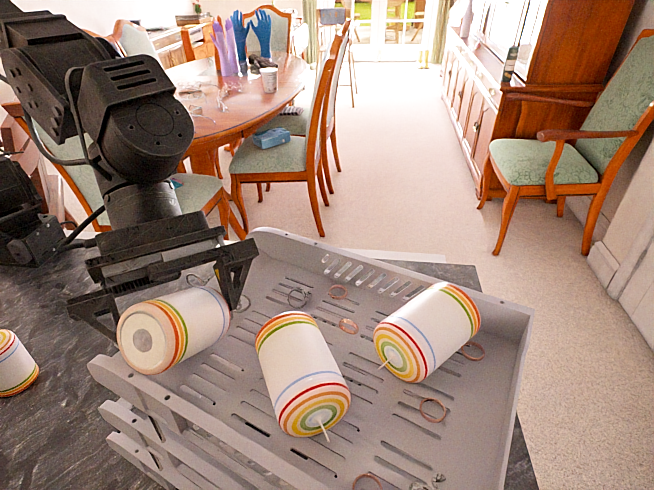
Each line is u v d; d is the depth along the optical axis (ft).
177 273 1.111
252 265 1.437
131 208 1.021
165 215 1.051
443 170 9.900
